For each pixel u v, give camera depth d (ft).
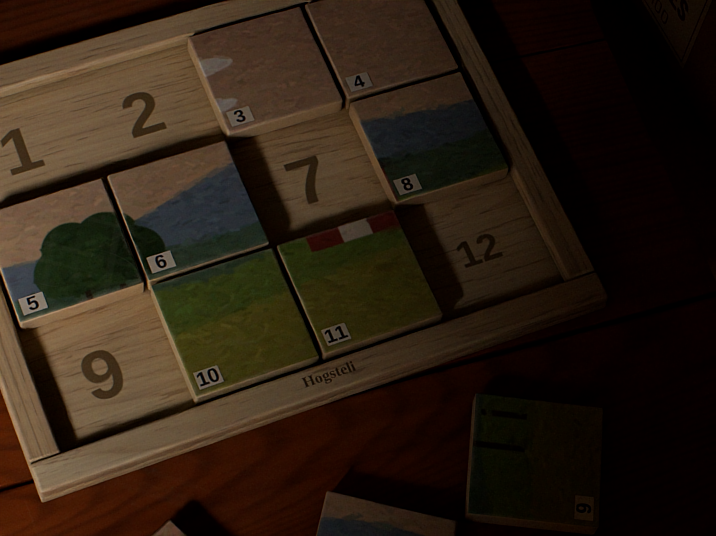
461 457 2.842
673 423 2.952
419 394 2.870
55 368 2.726
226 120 2.933
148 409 2.736
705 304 3.058
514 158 3.040
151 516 2.684
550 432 2.855
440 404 2.871
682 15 4.209
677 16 4.232
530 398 2.912
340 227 2.900
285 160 2.968
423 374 2.904
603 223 3.078
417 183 2.965
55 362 2.730
